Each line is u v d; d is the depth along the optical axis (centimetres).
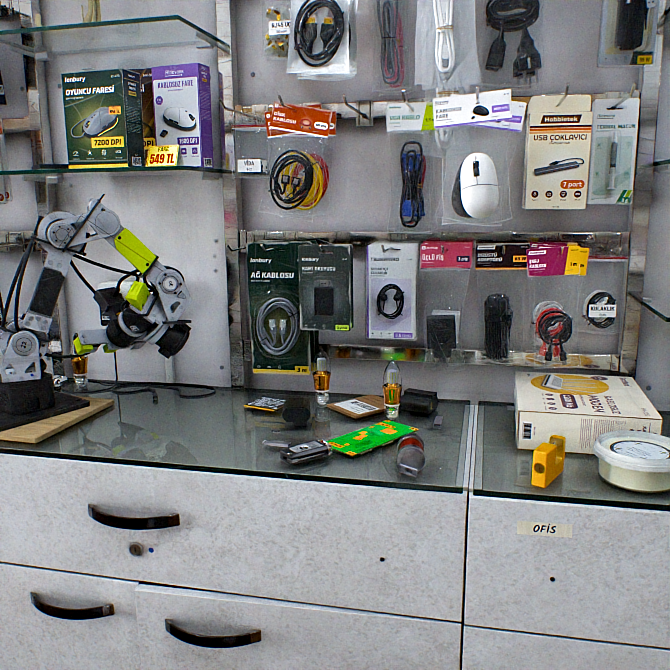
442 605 92.9
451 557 91.1
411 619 94.2
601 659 89.1
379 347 129.6
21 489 105.0
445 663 94.7
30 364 114.6
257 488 95.5
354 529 93.5
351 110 121.3
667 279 117.5
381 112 120.2
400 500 91.0
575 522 85.9
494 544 89.0
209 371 141.2
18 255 145.6
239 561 98.8
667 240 116.1
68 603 107.8
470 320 126.8
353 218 127.6
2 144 133.4
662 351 120.2
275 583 98.2
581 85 114.0
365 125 121.2
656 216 115.7
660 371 121.0
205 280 137.0
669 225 115.6
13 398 112.4
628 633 87.5
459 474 94.8
